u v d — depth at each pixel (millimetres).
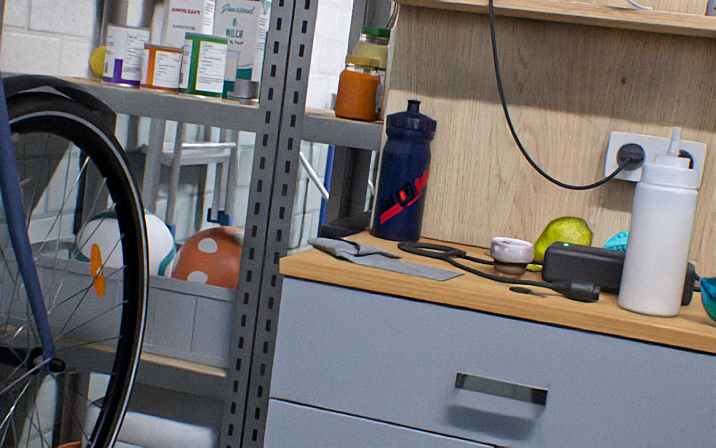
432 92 1674
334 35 3850
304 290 1350
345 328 1338
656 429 1243
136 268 1713
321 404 1355
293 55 1783
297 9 1775
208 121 1836
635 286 1281
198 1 2078
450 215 1681
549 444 1279
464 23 1653
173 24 2090
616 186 1609
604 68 1601
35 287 1352
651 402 1243
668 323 1249
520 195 1649
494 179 1658
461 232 1678
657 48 1578
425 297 1303
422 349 1313
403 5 1677
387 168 1622
